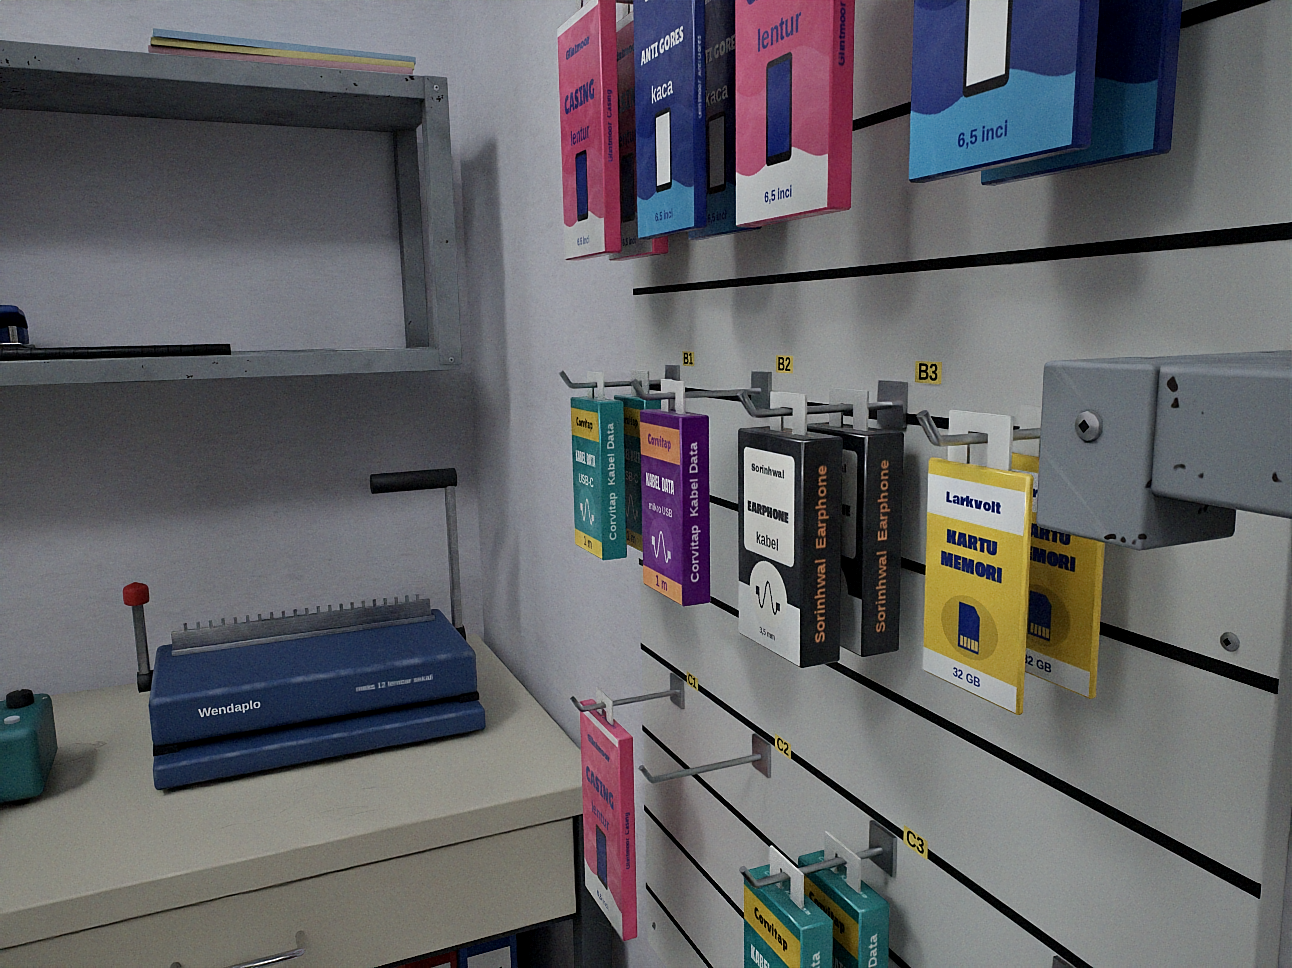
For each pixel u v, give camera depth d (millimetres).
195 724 1095
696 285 797
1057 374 229
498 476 1474
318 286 1463
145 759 1161
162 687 1110
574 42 781
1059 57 357
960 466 425
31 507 1360
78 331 1351
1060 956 498
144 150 1351
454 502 1329
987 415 409
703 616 838
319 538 1517
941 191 528
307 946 983
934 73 416
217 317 1416
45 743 1087
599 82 741
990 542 412
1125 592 443
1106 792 462
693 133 617
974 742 541
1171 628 423
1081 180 445
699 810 880
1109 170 432
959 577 432
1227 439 195
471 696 1218
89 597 1405
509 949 1333
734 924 835
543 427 1252
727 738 817
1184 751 423
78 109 1287
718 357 774
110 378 1163
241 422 1449
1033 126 370
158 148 1357
